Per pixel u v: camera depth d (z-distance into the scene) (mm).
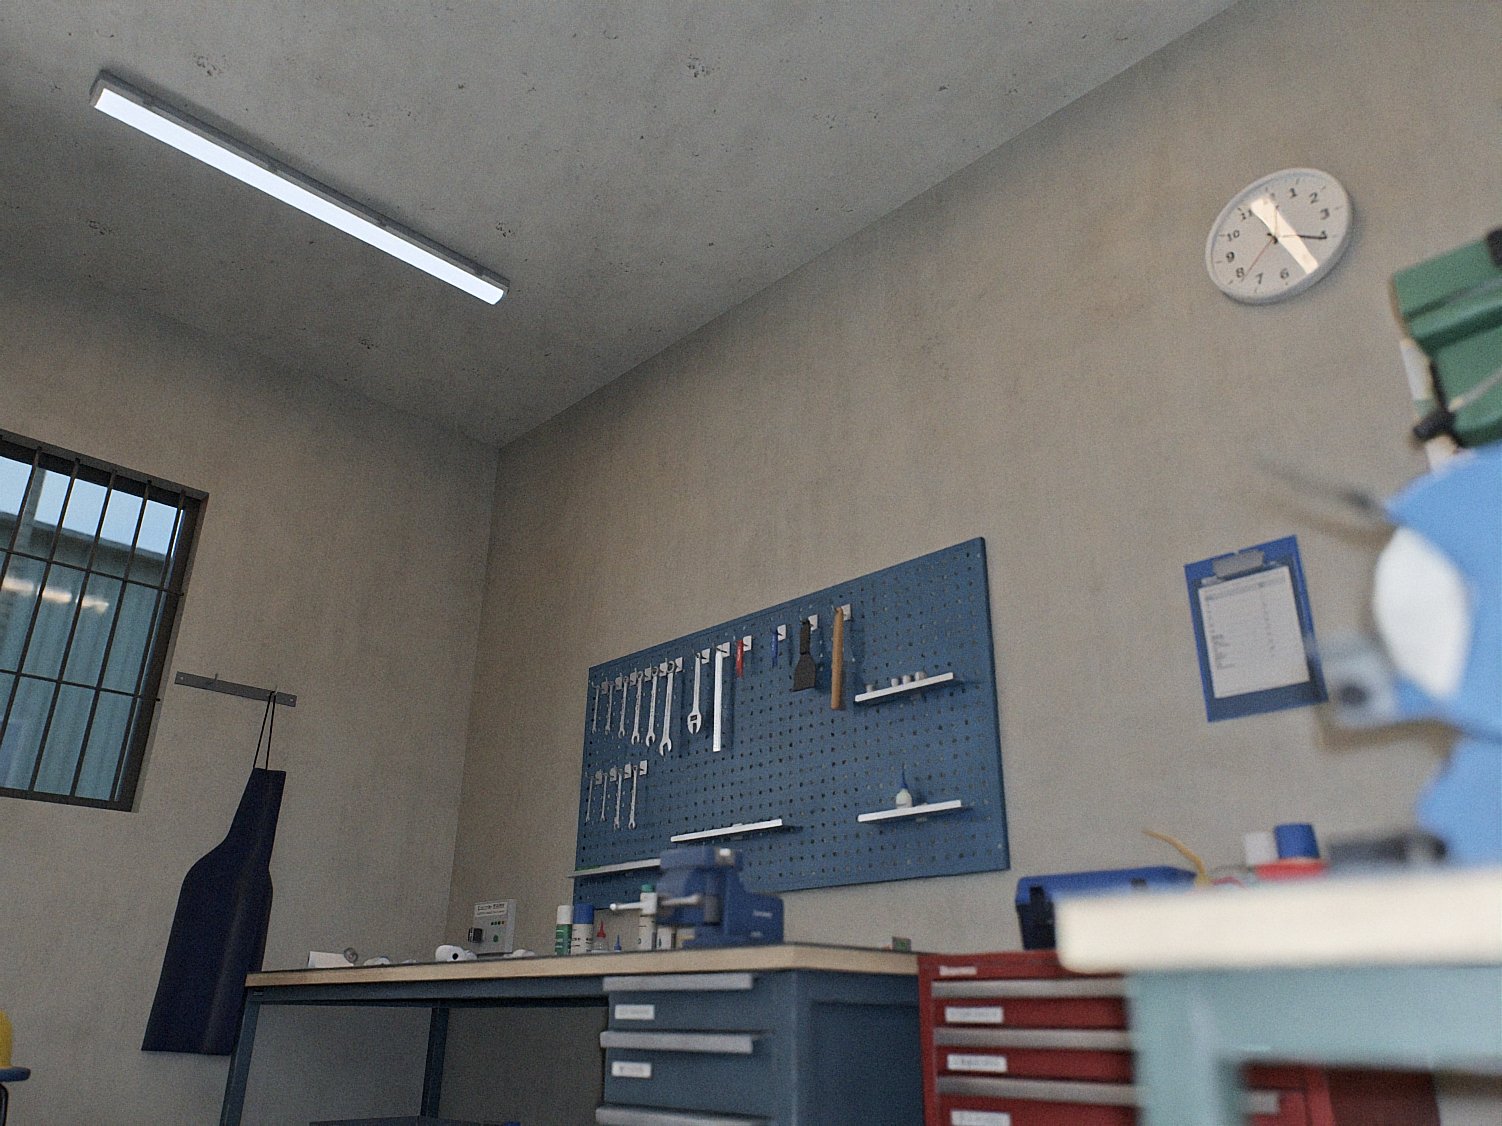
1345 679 710
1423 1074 1758
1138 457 2496
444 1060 3784
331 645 3995
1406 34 2319
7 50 2825
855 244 3428
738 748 3140
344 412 4288
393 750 4055
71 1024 3141
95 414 3634
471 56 2828
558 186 3265
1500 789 694
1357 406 2175
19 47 2816
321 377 4253
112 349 3729
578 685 3838
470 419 4539
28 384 3514
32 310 3583
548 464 4425
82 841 3281
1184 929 641
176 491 3822
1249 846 1935
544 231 3452
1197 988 652
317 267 3630
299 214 3391
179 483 3767
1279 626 2156
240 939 3380
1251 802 2108
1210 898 635
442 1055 3749
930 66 2842
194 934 3381
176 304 3826
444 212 3376
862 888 2713
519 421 4550
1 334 3498
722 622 3377
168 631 3689
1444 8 2275
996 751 2522
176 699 3574
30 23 2747
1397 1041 575
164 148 3139
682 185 3256
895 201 3310
